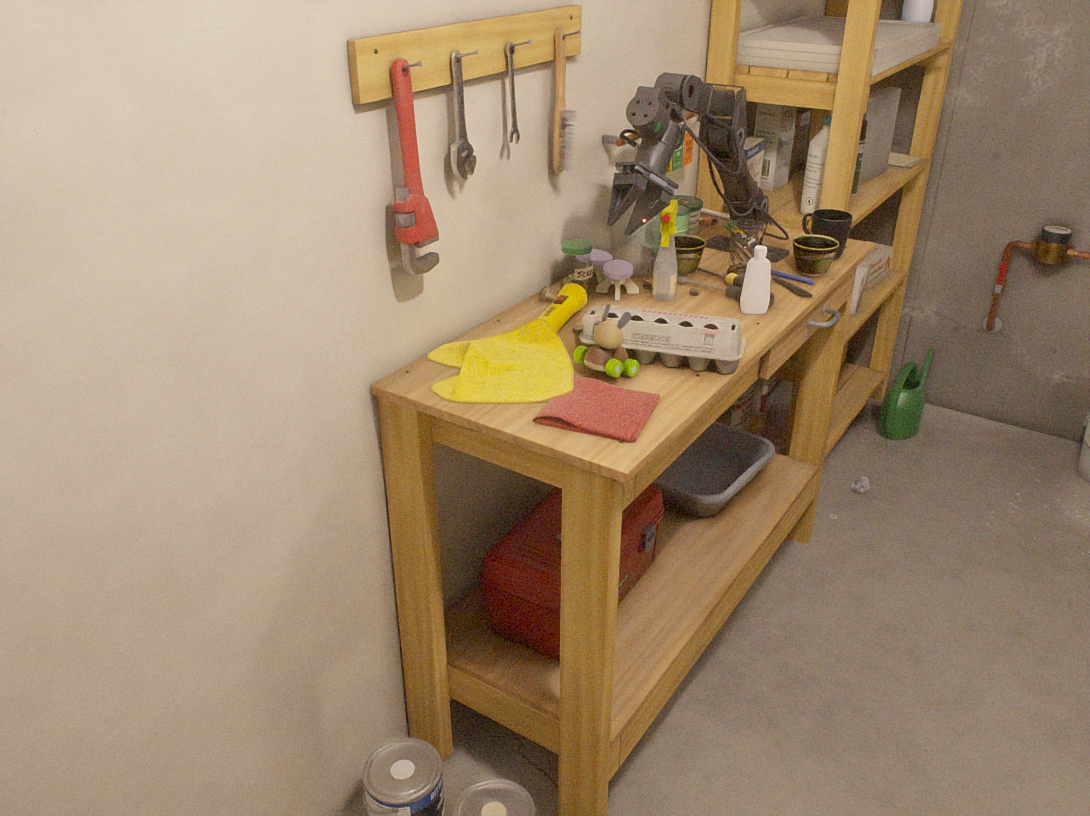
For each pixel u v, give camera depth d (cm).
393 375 161.1
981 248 305.4
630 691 178.7
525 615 183.8
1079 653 224.8
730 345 158.5
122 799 136.6
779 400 283.8
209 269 124.5
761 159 256.7
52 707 122.1
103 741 130.7
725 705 210.3
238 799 158.5
